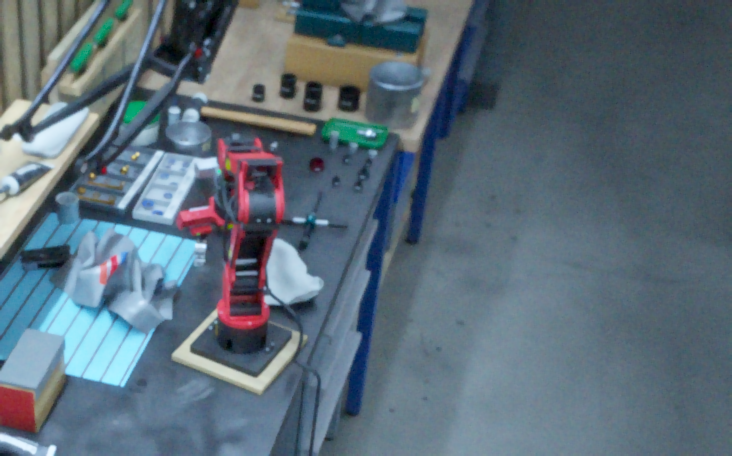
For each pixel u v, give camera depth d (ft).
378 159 10.209
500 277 14.303
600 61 17.852
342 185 9.938
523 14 18.815
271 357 8.347
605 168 15.920
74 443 7.875
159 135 10.404
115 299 8.854
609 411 12.777
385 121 10.616
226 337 8.300
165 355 8.475
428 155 13.982
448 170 15.824
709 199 15.476
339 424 12.574
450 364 13.240
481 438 12.471
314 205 9.647
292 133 10.463
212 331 8.503
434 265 14.438
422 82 10.521
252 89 10.902
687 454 12.365
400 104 10.507
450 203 15.316
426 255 14.570
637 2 19.156
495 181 15.670
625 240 14.845
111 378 8.298
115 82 8.391
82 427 7.976
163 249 9.300
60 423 7.998
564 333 13.629
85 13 9.478
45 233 9.415
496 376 13.120
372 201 9.794
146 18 11.039
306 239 9.309
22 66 8.931
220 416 8.069
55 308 8.794
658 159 16.089
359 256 10.337
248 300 8.344
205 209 8.559
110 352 8.482
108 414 8.064
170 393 8.213
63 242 9.341
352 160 10.192
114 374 8.326
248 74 11.270
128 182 9.896
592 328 13.696
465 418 12.668
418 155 14.984
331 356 10.219
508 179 15.706
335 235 9.468
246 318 8.213
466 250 14.651
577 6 19.028
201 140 10.343
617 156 16.121
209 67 8.697
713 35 18.457
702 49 18.153
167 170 9.967
